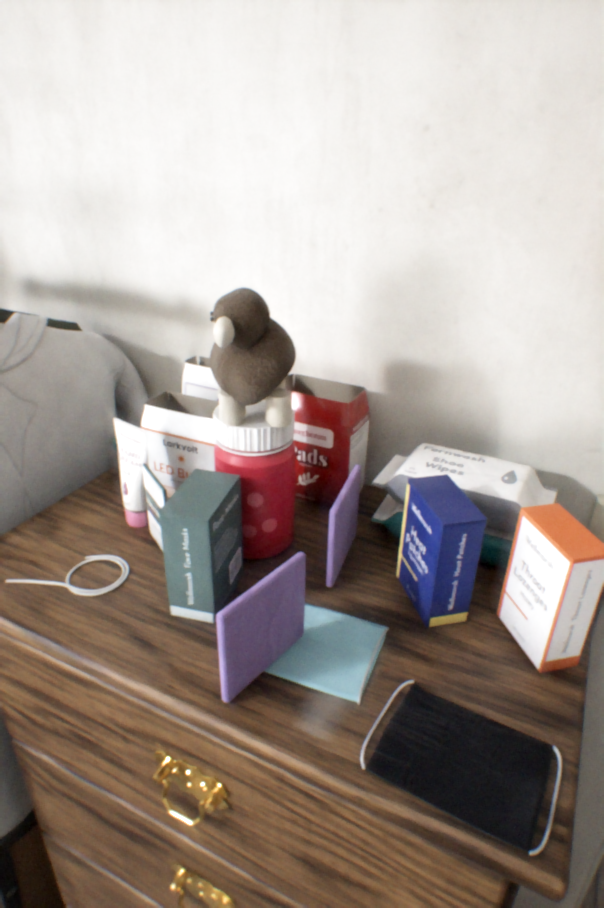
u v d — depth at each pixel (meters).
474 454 0.721
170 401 0.810
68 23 0.796
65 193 0.916
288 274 0.805
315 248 0.772
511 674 0.550
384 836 0.494
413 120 0.659
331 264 0.772
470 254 0.691
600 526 0.751
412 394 0.797
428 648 0.576
